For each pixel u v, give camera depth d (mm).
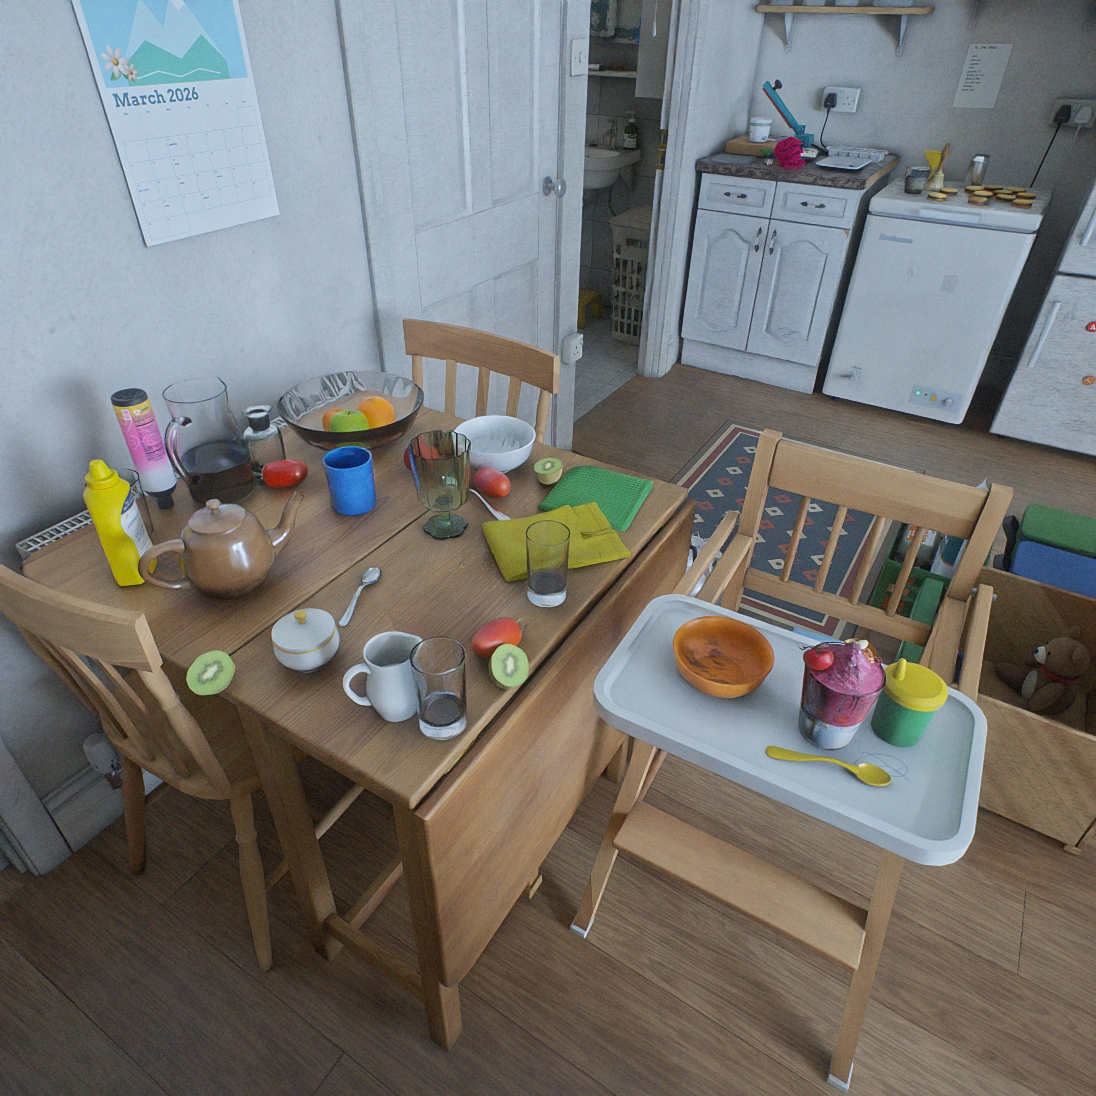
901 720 900
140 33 1234
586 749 1319
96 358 1338
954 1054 1346
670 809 1723
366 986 1414
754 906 1202
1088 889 1595
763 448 1270
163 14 1254
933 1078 1316
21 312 1217
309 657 982
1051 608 1905
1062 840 1654
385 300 1874
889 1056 1340
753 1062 1327
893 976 1446
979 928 1523
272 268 1585
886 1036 1365
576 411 3342
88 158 1229
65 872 1589
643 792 1491
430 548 1249
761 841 1663
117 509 1090
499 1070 1310
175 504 1344
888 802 865
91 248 1274
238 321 1556
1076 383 2880
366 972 1434
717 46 3045
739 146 3292
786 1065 1325
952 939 1504
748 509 1330
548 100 2213
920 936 1507
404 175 1822
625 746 1709
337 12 1525
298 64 1491
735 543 1328
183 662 1032
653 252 3337
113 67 1215
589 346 3953
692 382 3607
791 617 2250
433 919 1000
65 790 1561
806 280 3229
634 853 1272
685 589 1194
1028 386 2965
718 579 1246
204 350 1511
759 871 1249
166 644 1060
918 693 881
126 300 1350
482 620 1108
